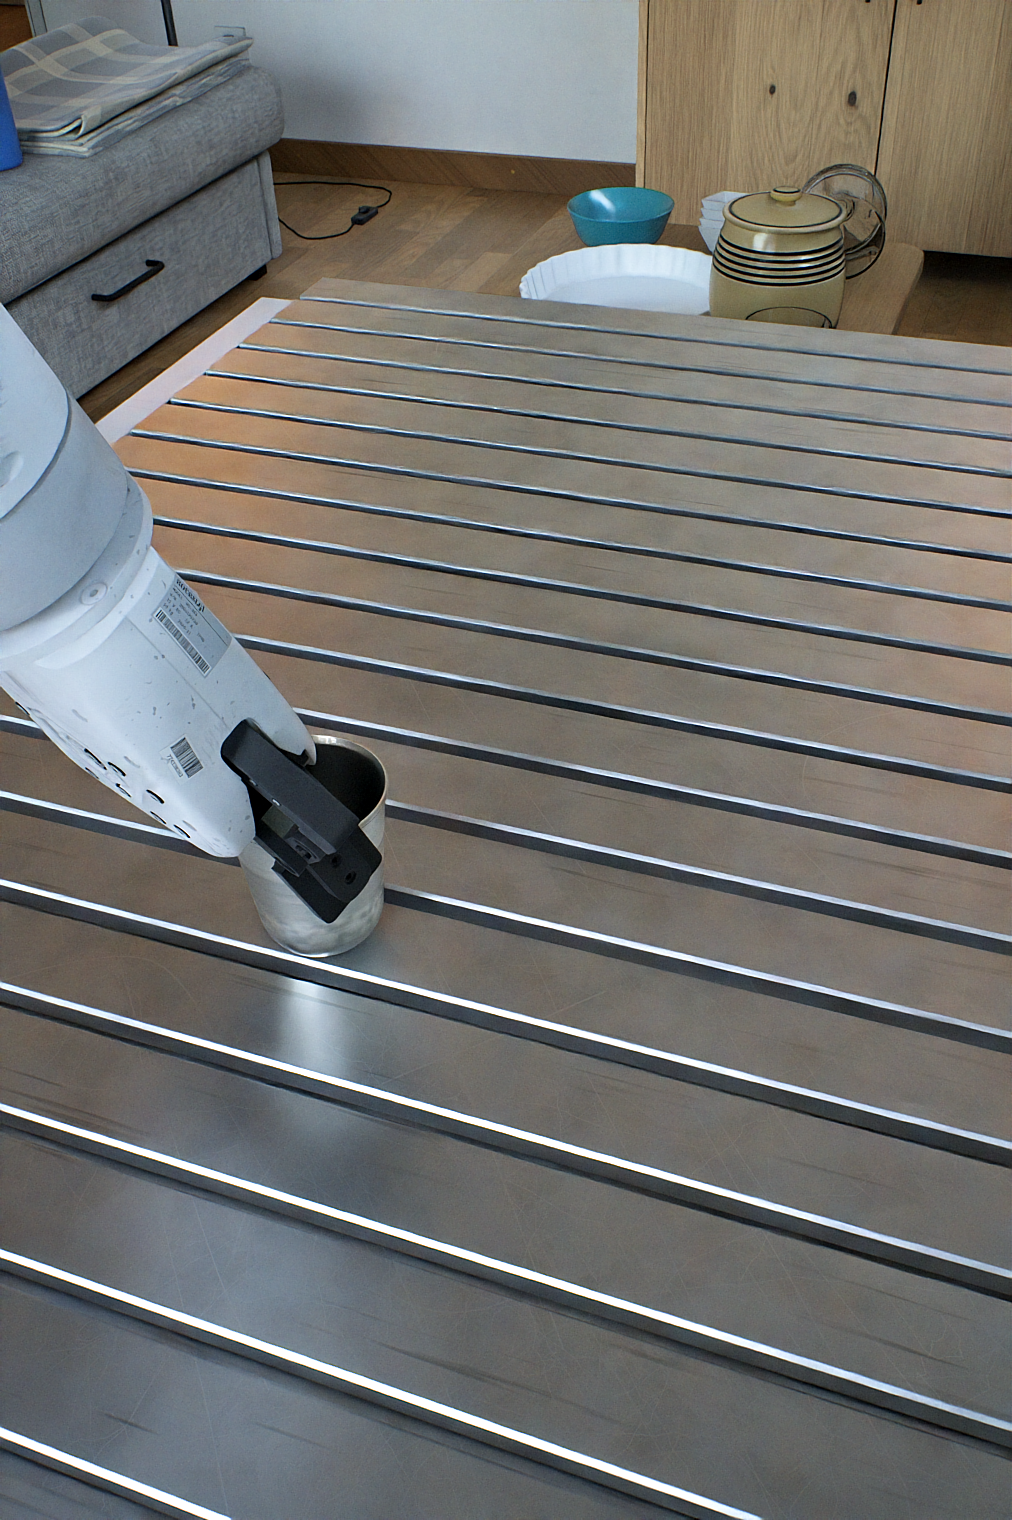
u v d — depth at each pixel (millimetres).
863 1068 505
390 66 3480
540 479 860
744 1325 431
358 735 681
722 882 587
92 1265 455
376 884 541
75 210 2367
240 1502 395
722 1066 508
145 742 396
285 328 1061
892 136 2778
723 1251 450
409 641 728
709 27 2778
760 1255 449
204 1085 510
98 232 2435
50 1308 444
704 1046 515
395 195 3555
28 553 357
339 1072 512
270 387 979
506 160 3504
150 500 857
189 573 792
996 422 897
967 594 743
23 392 345
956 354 980
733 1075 506
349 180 3666
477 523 824
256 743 423
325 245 3285
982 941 557
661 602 752
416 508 837
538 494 855
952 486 834
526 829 611
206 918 576
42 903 596
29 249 2283
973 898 569
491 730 667
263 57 3583
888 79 2720
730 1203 469
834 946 551
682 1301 438
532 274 1817
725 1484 394
